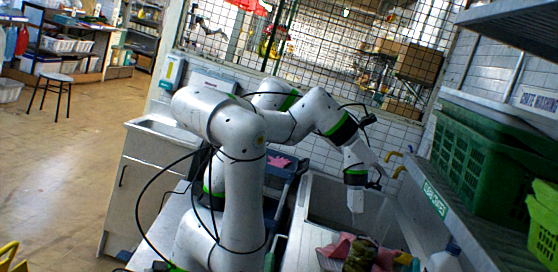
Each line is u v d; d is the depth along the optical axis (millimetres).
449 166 1024
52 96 6255
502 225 816
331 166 3013
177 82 2976
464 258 1704
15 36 5204
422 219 2325
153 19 10446
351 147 1521
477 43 2410
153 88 3062
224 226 1251
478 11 1026
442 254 1517
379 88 3937
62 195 3606
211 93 1197
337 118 1512
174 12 2964
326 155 3005
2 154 3994
